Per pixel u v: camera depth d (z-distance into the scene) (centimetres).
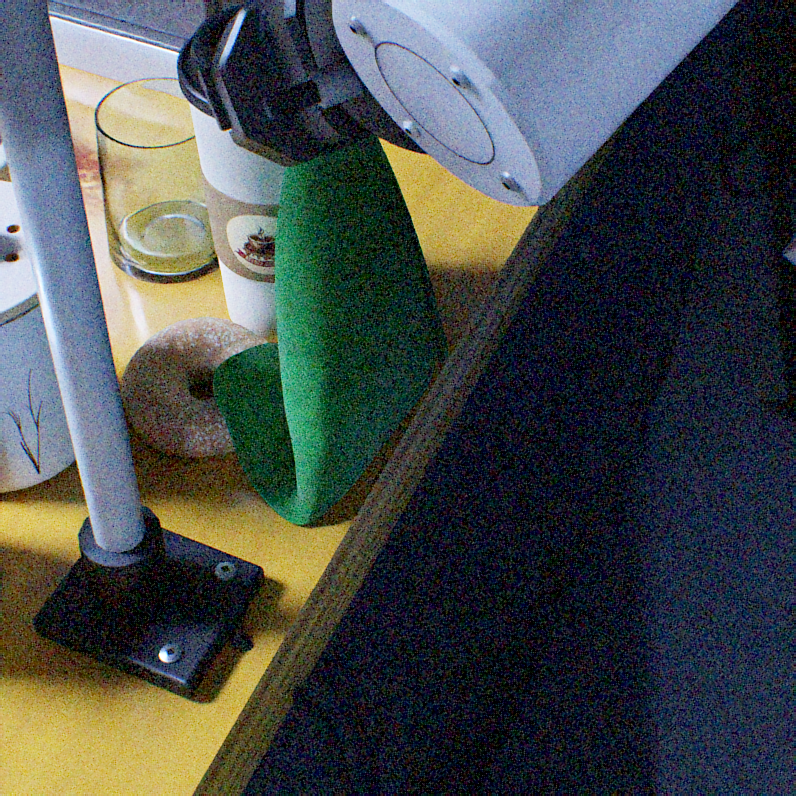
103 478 54.7
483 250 79.5
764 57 253.0
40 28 40.4
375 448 66.8
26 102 41.7
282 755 66.2
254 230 67.7
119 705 59.1
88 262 47.2
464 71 27.3
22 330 59.7
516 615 124.3
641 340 144.5
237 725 58.7
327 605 63.9
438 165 84.7
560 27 27.2
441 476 78.5
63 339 49.1
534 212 81.8
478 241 80.0
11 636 61.4
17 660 60.6
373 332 63.1
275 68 46.1
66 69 91.0
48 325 49.0
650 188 116.4
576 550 151.1
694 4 28.8
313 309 61.2
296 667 62.0
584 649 166.6
